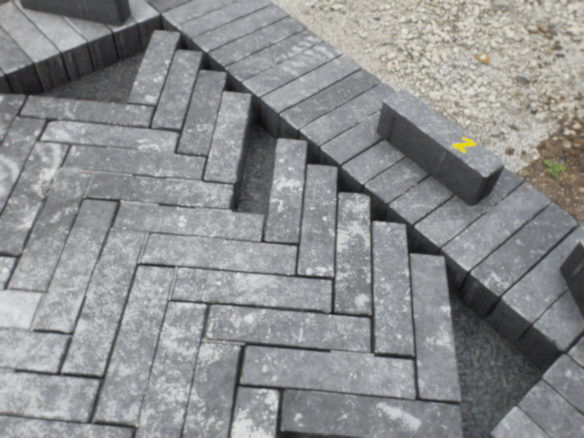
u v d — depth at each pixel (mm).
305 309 856
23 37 1218
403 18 1349
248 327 829
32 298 839
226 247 914
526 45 1315
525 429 761
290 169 1028
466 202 999
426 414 766
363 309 858
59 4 1247
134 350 799
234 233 933
